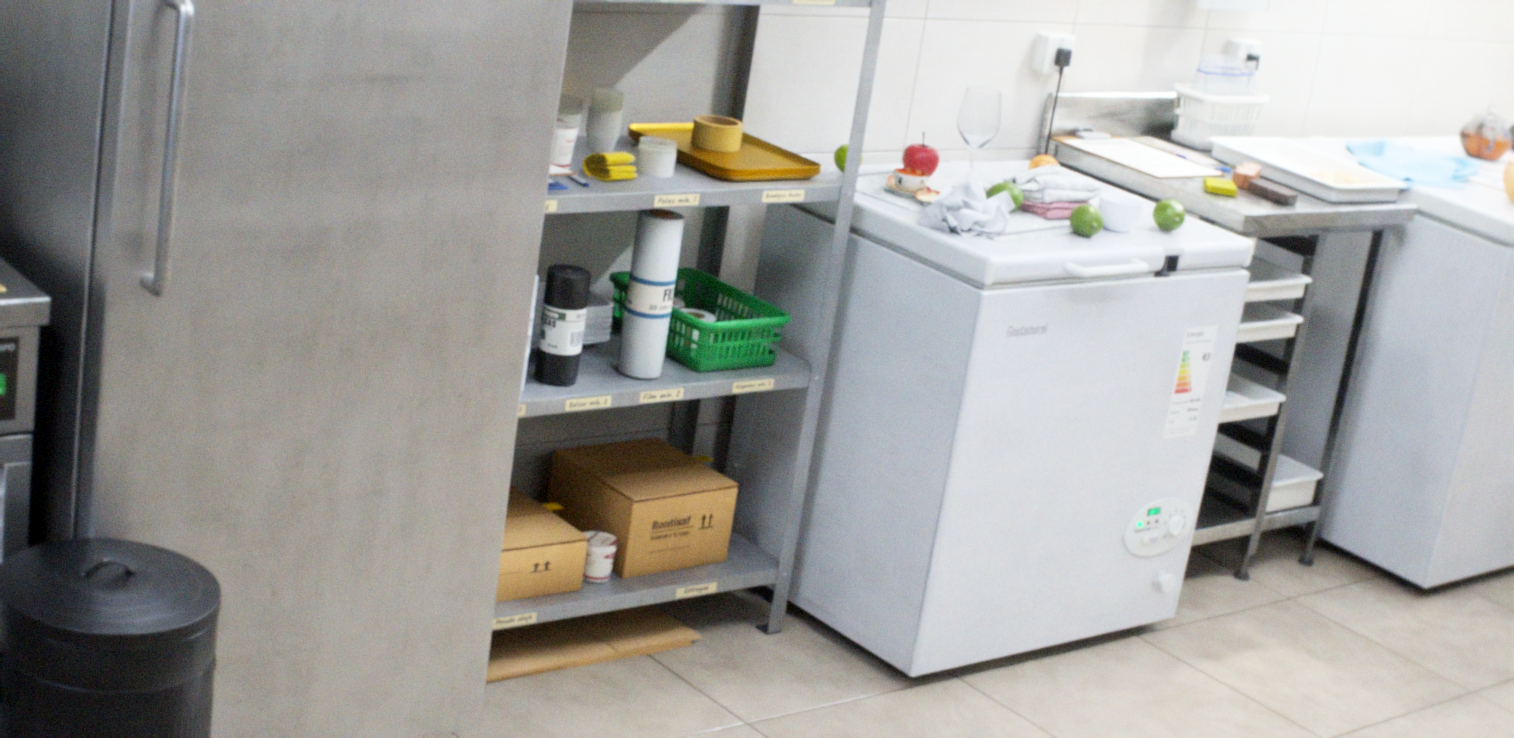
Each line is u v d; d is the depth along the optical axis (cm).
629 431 474.6
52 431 325.4
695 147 439.3
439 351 344.9
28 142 325.3
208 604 303.5
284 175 318.9
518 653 432.0
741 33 457.1
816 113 477.9
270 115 314.4
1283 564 540.8
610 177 409.2
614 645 441.8
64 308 318.7
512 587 422.6
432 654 362.7
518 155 342.3
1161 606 486.8
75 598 296.1
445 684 366.2
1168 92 543.6
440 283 341.1
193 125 307.5
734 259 477.0
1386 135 604.1
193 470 324.9
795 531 456.3
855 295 448.0
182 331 316.7
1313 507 535.8
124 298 309.4
